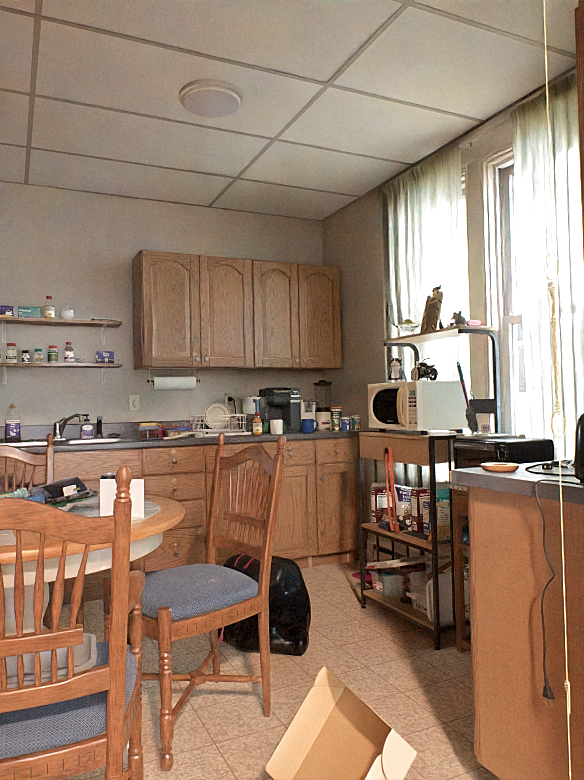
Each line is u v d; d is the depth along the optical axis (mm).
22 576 1110
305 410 4284
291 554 3896
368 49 2471
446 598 2767
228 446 3736
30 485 2769
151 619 1895
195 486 3638
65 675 1268
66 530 1125
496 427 2873
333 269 4445
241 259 4135
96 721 1226
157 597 1960
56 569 1623
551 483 1403
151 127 3116
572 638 1389
